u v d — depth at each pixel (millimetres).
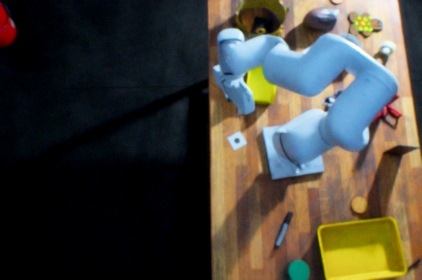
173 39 2365
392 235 1247
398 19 1443
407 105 1362
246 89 1055
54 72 2323
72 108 2266
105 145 2209
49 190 2151
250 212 1279
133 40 2367
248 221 1272
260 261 1241
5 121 2252
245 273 1233
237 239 1259
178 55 2339
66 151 2203
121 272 2040
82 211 2120
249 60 955
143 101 2270
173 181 2153
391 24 1439
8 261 2062
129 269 2043
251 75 1394
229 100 1222
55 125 2242
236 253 1248
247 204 1286
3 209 2129
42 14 2420
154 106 2262
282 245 1252
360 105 715
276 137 1006
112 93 2285
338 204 1282
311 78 739
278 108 1365
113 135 2223
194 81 2297
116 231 2092
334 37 751
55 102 2276
